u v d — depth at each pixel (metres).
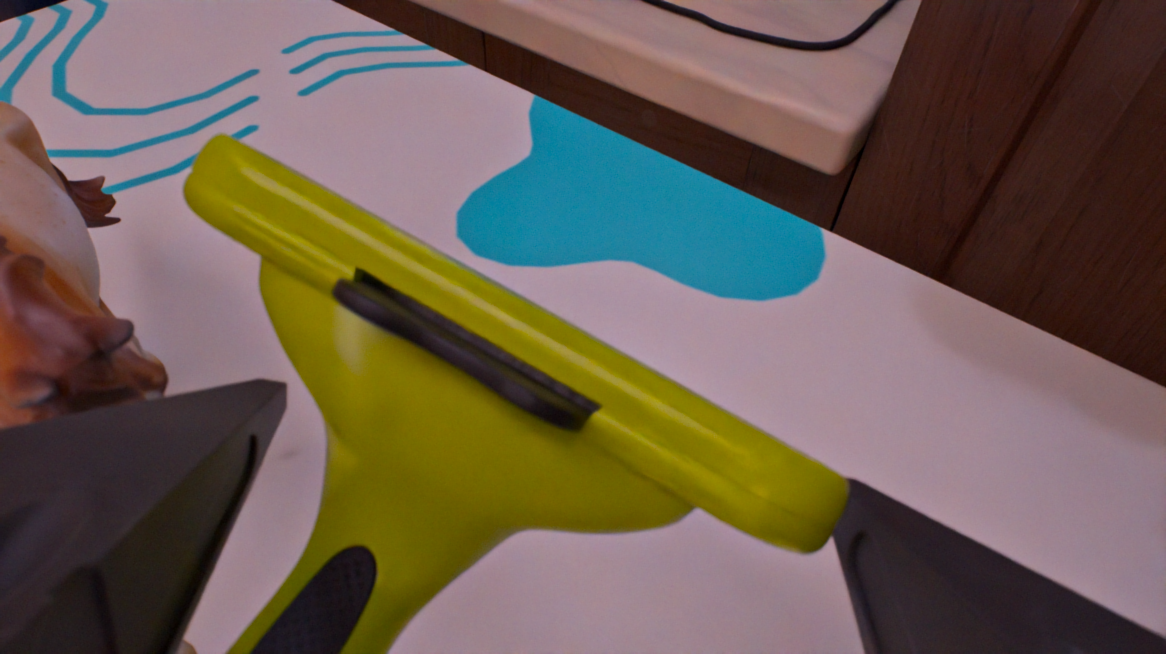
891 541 0.099
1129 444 0.278
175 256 0.331
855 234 0.533
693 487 0.089
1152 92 0.374
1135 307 0.443
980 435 0.278
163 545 0.072
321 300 0.097
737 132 0.496
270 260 0.098
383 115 0.413
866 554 0.106
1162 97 0.373
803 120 0.461
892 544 0.099
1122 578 0.241
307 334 0.098
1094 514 0.257
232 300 0.313
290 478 0.257
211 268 0.326
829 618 0.230
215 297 0.314
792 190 0.544
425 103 0.423
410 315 0.089
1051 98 0.410
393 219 0.353
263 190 0.097
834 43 0.508
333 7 0.501
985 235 0.480
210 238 0.340
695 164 0.587
